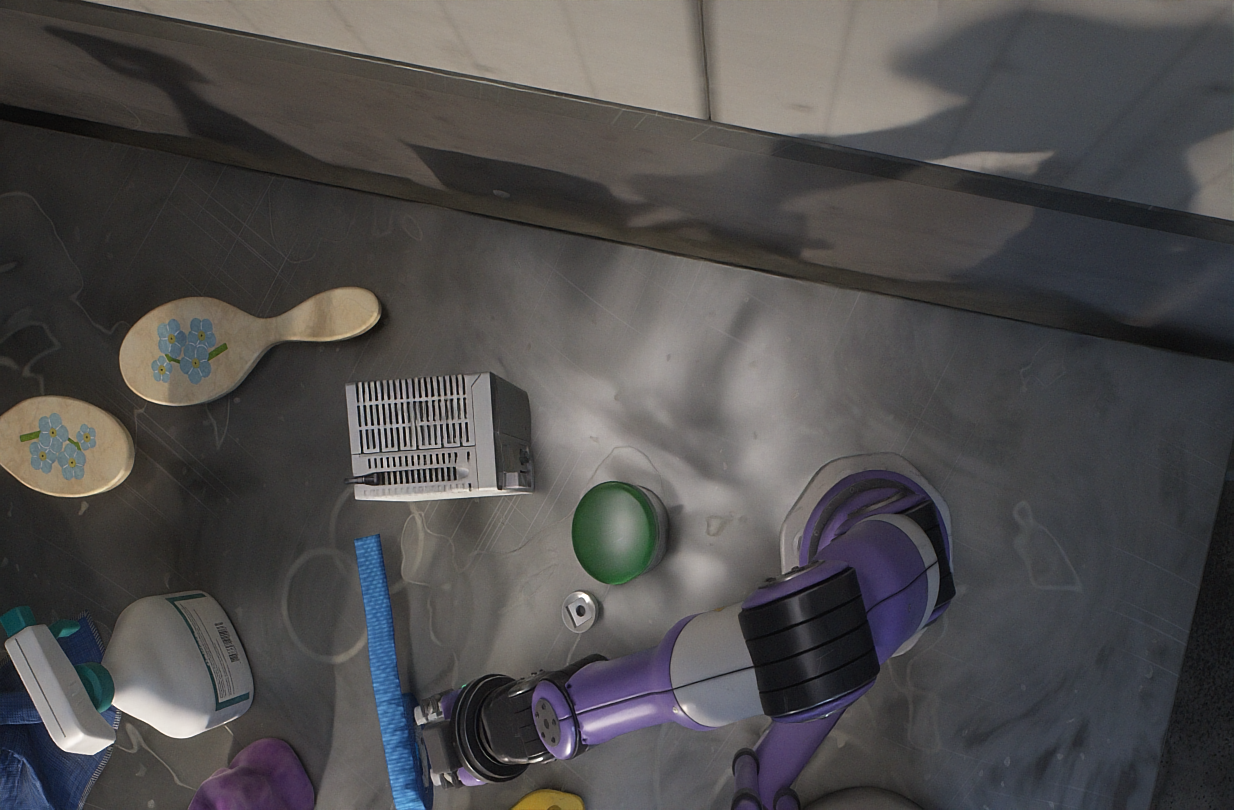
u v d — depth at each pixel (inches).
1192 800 75.16
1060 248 30.68
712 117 26.05
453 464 34.38
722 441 39.38
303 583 41.49
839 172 28.11
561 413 39.66
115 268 40.03
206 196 39.34
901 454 38.96
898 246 33.90
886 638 25.76
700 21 21.13
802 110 24.44
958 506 39.12
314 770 42.73
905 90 22.23
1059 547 39.08
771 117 25.25
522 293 39.05
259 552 41.42
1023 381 38.22
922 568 27.51
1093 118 21.72
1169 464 38.31
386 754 39.95
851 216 31.75
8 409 41.24
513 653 41.31
